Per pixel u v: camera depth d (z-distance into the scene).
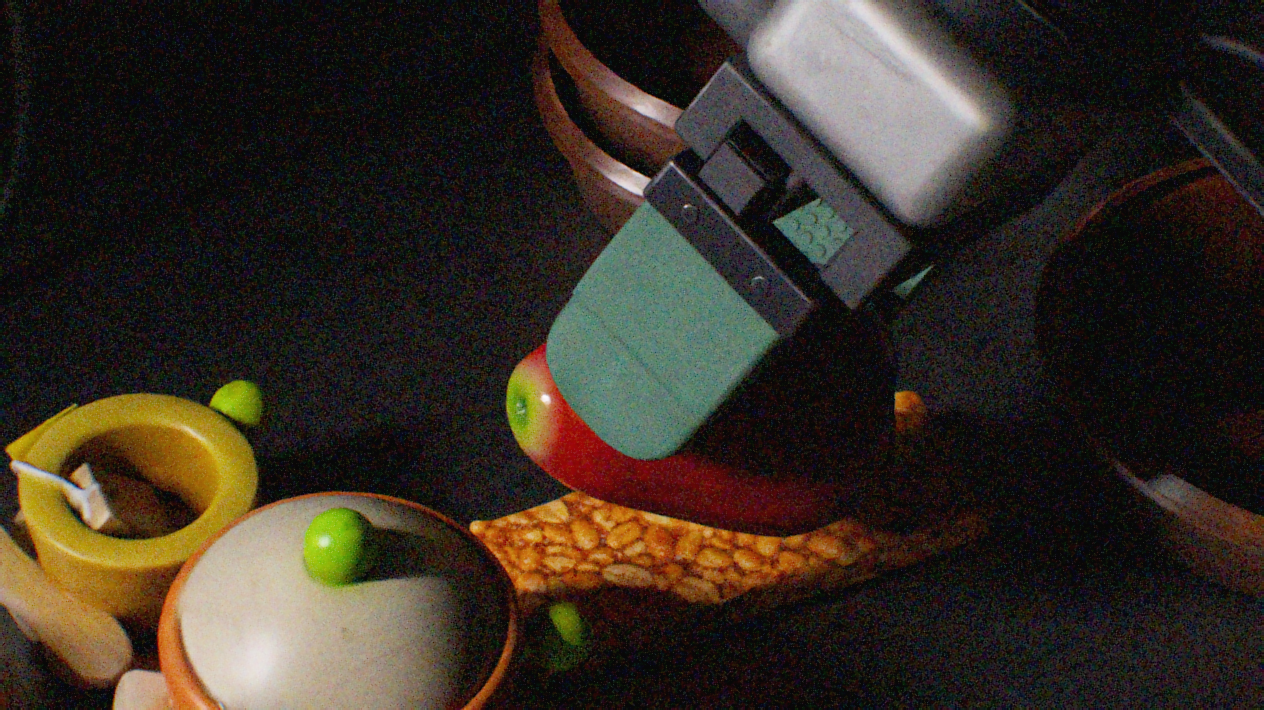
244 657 0.627
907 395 0.776
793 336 0.623
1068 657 0.739
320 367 0.790
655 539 0.738
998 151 0.599
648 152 0.795
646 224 0.632
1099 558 0.762
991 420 0.792
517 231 0.830
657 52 0.836
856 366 0.677
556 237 0.830
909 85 0.601
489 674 0.639
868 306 0.688
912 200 0.607
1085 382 0.785
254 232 0.824
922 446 0.764
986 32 0.605
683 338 0.634
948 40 0.601
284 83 0.866
